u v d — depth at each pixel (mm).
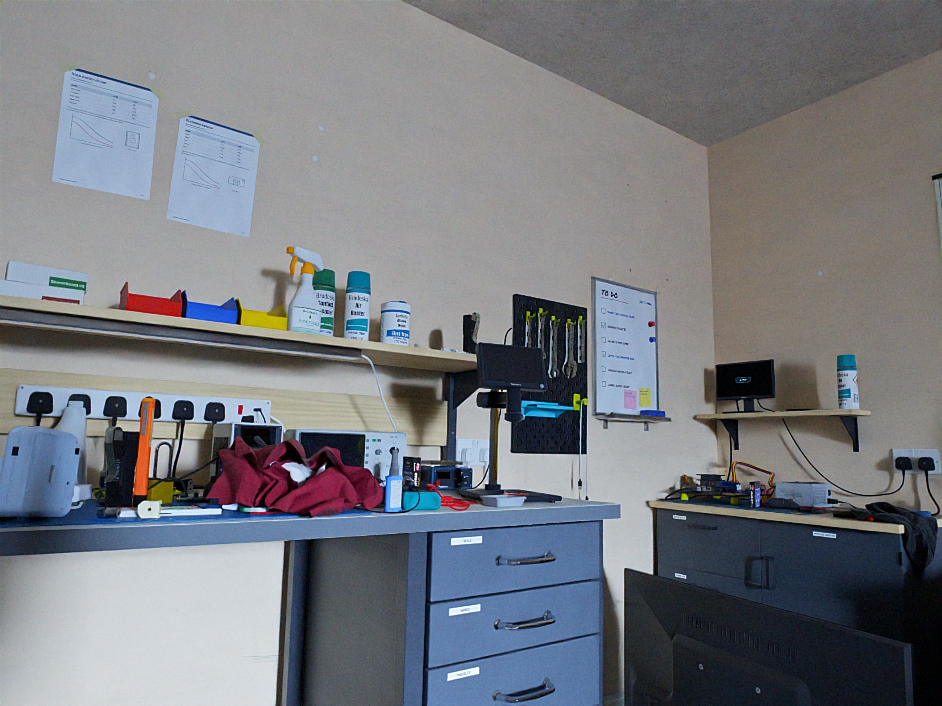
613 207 2573
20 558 1331
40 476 832
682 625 1918
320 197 1826
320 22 1882
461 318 2073
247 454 1069
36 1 1451
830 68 2358
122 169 1526
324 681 1459
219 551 1568
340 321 1823
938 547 1934
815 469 2424
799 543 2015
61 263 1432
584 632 1331
